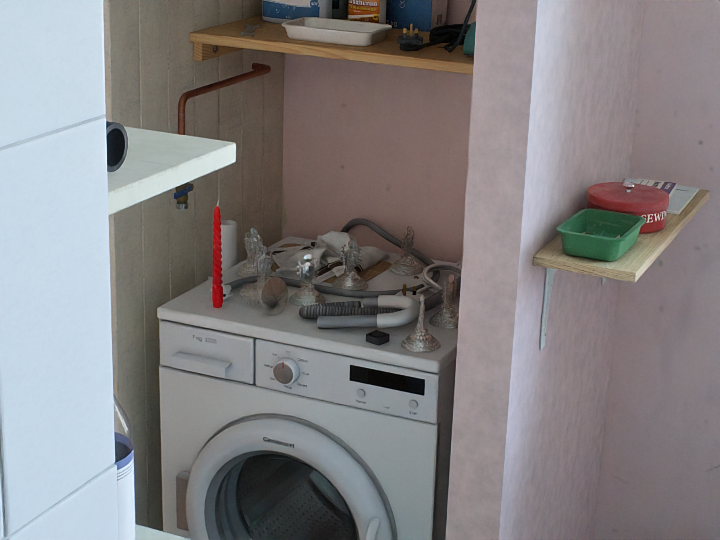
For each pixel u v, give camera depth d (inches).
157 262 114.17
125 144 44.32
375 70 125.09
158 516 121.18
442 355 101.58
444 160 124.69
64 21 34.05
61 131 34.76
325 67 127.12
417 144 125.37
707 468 122.23
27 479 35.77
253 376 107.68
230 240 120.64
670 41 113.23
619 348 122.61
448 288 106.91
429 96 123.58
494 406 96.51
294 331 105.44
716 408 120.34
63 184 35.13
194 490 110.88
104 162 36.63
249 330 106.46
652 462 124.31
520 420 99.41
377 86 125.45
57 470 36.95
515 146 90.52
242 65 121.67
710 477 122.35
